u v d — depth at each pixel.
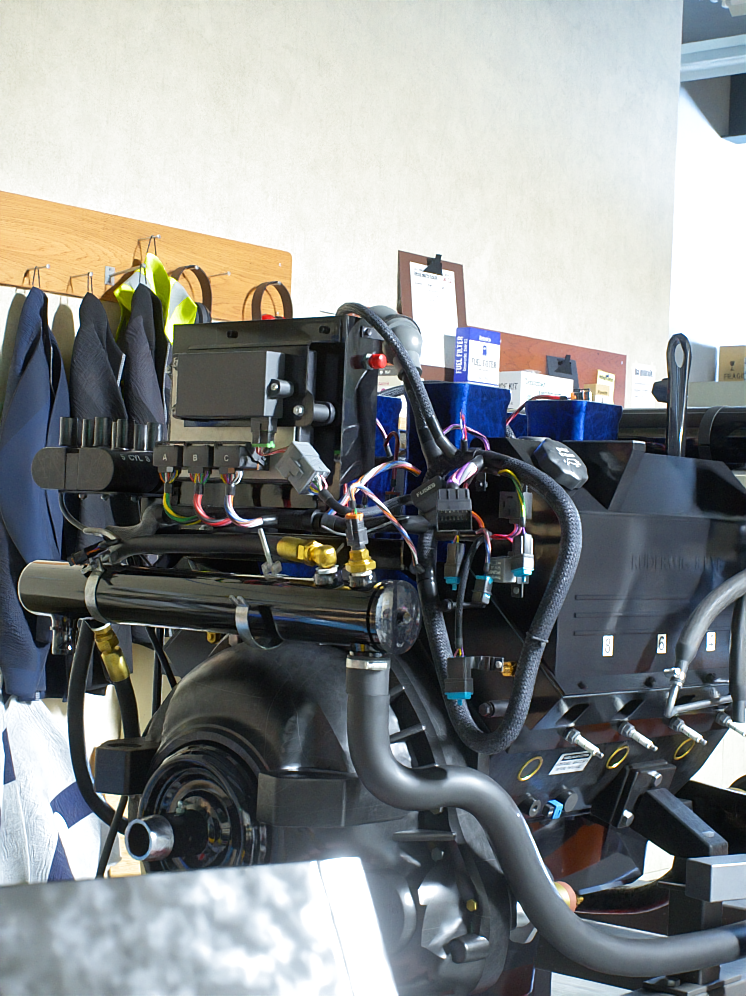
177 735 2.279
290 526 2.195
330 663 2.263
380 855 2.169
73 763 2.528
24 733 4.120
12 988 0.895
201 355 2.214
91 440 2.448
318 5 4.982
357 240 5.131
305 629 2.094
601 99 6.074
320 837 2.146
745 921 2.526
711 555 2.481
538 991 3.313
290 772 2.157
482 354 5.351
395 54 5.241
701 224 8.851
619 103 6.160
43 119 4.255
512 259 5.706
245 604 2.117
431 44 5.368
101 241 4.377
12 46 4.181
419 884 2.154
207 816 2.204
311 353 2.191
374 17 5.165
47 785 4.122
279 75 4.869
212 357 2.202
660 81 6.359
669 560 2.394
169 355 4.332
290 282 4.895
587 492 2.288
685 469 2.560
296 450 2.116
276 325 2.252
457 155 5.476
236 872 0.997
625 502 2.339
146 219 4.512
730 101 9.032
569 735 2.306
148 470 2.394
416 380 2.175
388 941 2.147
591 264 6.051
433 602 2.147
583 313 6.021
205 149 4.663
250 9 4.778
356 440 2.201
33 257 4.219
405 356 2.175
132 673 4.450
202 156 4.656
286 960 0.983
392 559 2.215
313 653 2.276
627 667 2.322
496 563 2.106
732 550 2.526
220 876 0.990
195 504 2.211
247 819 2.155
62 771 4.164
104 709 4.443
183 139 4.603
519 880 2.151
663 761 2.604
